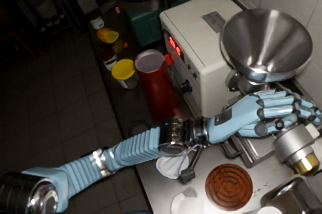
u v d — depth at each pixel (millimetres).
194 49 482
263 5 652
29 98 2130
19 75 2348
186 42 496
